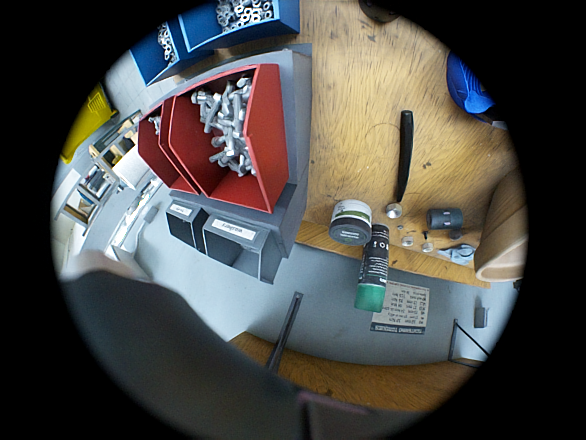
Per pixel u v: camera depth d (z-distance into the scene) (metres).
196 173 0.133
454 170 0.108
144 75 0.060
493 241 0.057
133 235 0.455
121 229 1.851
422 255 0.309
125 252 0.366
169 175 0.181
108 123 0.905
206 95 0.081
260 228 0.163
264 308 0.311
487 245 0.067
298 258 0.373
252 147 0.076
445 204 0.158
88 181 0.852
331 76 0.095
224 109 0.088
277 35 0.061
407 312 0.260
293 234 0.260
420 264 0.297
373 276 0.230
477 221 0.131
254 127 0.072
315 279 0.342
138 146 0.111
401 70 0.058
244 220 0.169
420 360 0.175
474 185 0.098
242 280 0.350
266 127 0.084
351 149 0.170
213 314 0.302
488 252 0.064
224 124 0.104
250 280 0.349
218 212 0.178
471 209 0.127
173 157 0.113
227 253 0.241
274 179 0.129
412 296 0.279
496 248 0.051
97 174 1.066
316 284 0.335
